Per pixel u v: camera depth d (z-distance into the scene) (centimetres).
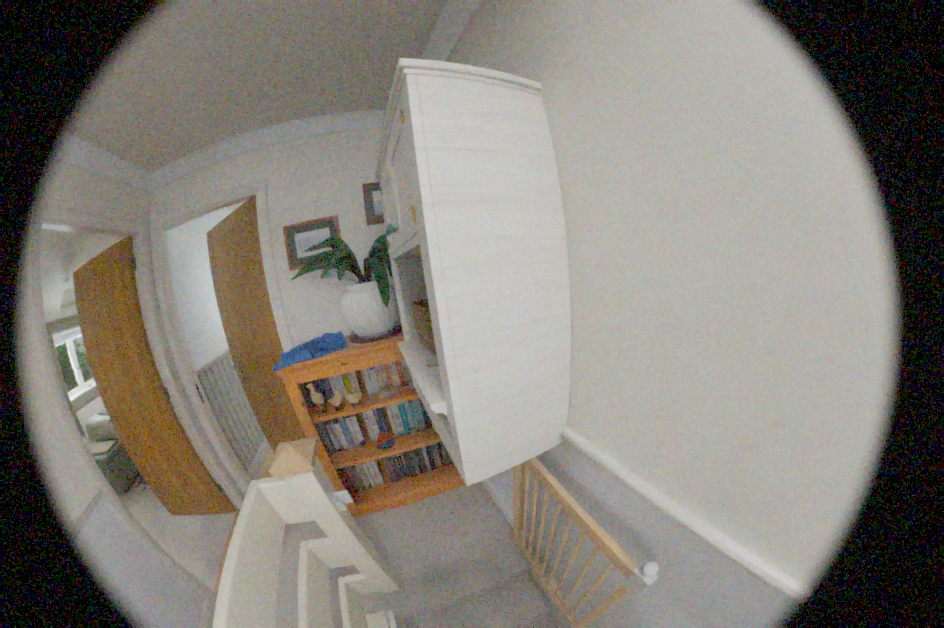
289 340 121.2
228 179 89.8
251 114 69.6
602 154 33.3
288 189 105.9
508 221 42.5
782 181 9.3
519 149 40.3
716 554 17.1
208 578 49.4
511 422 52.2
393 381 131.2
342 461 119.0
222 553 71.3
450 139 35.7
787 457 11.0
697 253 24.1
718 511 20.0
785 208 10.2
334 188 115.4
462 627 65.9
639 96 22.0
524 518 82.1
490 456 52.2
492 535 106.0
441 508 128.3
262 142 91.0
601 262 41.4
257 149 92.2
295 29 34.4
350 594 61.9
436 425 72.0
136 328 68.5
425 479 143.3
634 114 24.4
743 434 18.8
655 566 24.4
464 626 66.4
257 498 45.3
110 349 56.8
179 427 87.5
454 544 103.0
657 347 33.5
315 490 54.8
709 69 9.9
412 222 45.3
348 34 46.3
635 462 39.3
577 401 55.1
